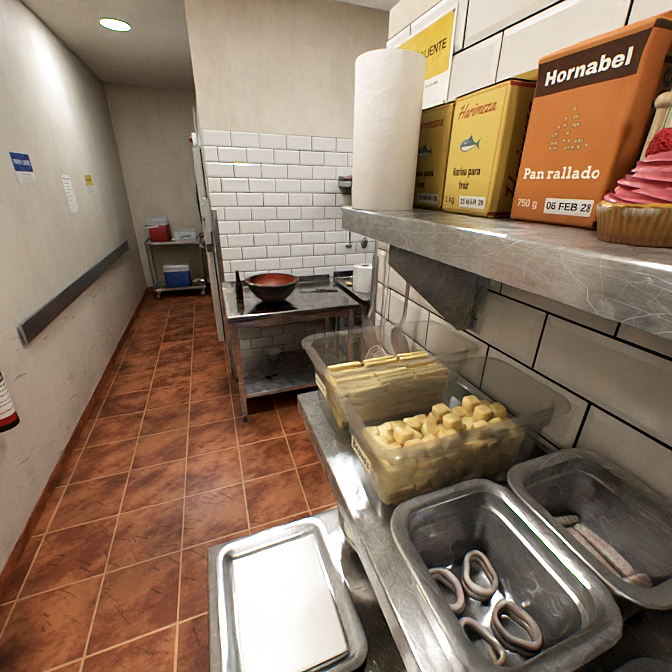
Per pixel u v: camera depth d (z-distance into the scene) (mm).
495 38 565
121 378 3193
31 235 2187
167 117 4912
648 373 418
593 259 230
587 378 489
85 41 3201
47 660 1318
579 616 315
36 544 1734
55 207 2592
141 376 3231
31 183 2276
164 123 4926
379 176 534
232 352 3105
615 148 313
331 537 868
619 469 444
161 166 5105
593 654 268
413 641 355
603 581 319
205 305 5103
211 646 660
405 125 509
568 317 507
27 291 2055
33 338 1990
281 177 2700
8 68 2177
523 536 379
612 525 441
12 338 1847
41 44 2731
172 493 2030
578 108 337
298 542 850
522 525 379
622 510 430
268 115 2517
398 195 547
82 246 3034
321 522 884
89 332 2932
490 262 316
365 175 543
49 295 2318
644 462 434
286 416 2717
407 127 512
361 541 457
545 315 544
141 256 5456
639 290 207
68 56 3326
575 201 353
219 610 699
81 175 3248
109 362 3308
